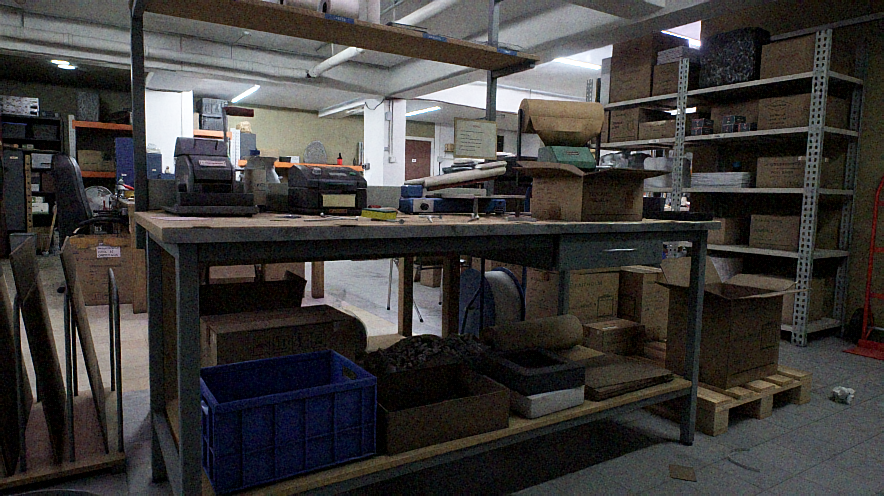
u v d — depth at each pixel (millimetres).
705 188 4237
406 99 7997
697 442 2204
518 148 2535
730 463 2034
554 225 1643
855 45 3911
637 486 1857
